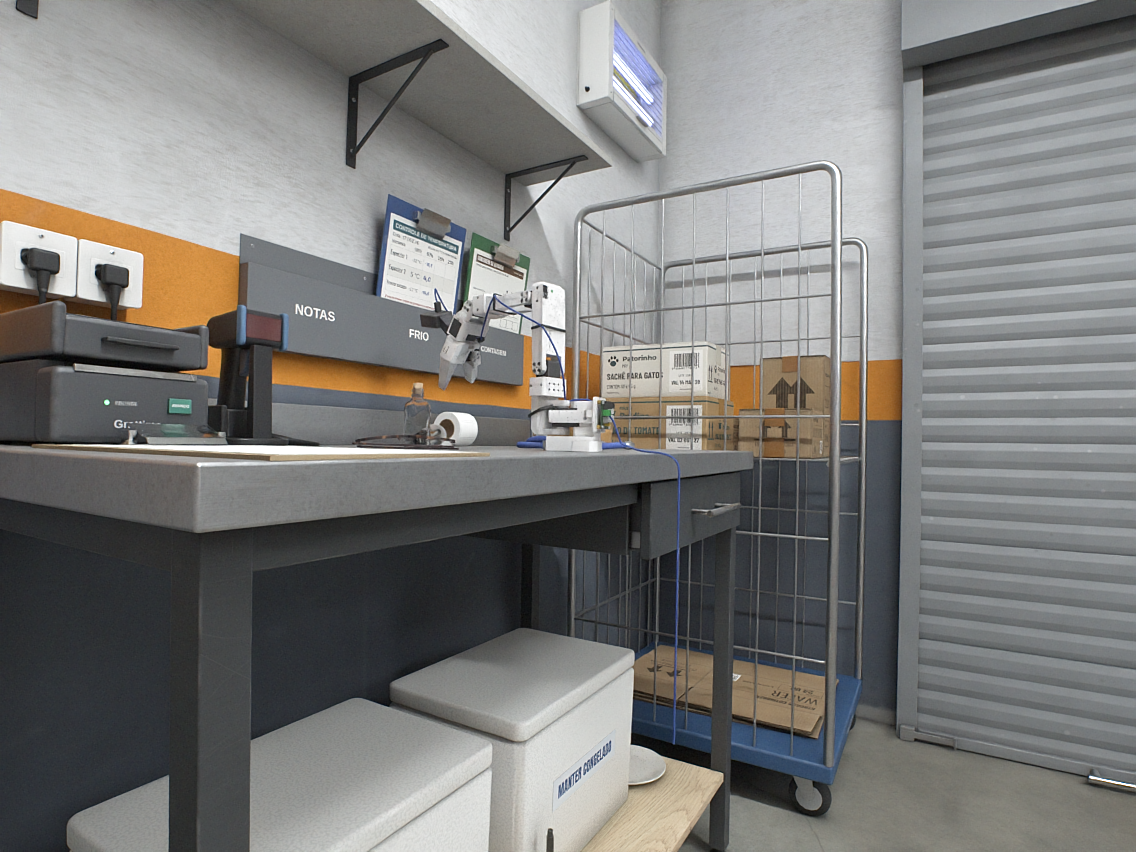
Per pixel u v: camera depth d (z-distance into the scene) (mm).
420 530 538
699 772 1329
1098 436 1721
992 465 1843
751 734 1587
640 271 2321
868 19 2090
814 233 2166
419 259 1284
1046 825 1464
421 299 1305
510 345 1579
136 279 817
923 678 1901
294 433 1056
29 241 717
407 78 1169
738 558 2276
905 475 1932
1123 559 1676
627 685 1202
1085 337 1746
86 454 416
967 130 1921
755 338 2176
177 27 899
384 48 1078
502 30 1579
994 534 1833
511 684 1047
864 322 1990
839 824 1467
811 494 2153
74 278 756
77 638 798
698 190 1625
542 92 1742
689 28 2418
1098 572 1700
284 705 1060
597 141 2024
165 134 887
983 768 1729
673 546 992
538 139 1406
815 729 1602
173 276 900
